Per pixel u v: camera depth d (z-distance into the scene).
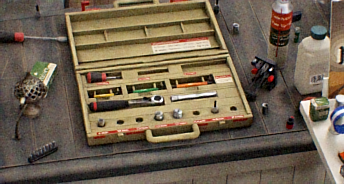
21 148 2.460
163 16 2.882
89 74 2.611
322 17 2.903
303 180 2.657
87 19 2.856
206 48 2.759
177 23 2.844
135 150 2.462
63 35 2.815
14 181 2.387
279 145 2.490
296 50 2.780
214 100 2.566
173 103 2.555
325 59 2.558
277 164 2.569
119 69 2.649
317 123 2.225
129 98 2.566
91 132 2.466
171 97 2.571
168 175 2.515
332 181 2.109
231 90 2.598
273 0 2.964
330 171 2.116
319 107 2.200
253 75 2.693
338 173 2.105
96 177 2.433
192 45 2.777
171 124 2.481
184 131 2.498
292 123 2.520
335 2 2.148
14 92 2.500
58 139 2.488
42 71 2.642
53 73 2.649
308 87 2.608
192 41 2.791
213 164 2.521
